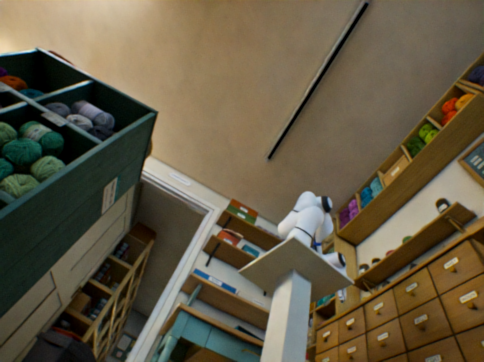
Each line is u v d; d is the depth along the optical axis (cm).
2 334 147.0
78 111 79.2
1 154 58.2
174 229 365.7
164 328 146.8
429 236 138.0
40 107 68.5
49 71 93.6
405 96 182.6
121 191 99.8
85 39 222.8
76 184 64.3
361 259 204.8
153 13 196.3
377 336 97.5
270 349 74.8
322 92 199.2
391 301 101.4
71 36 224.3
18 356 174.4
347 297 174.6
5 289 53.8
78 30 219.3
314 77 194.5
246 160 252.2
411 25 156.7
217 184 277.6
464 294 73.9
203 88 223.1
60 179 56.1
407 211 180.3
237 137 241.2
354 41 172.5
